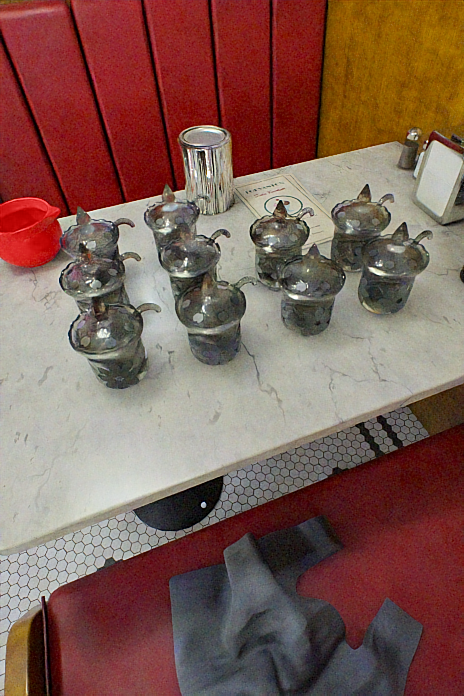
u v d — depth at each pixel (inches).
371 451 50.86
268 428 20.78
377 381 22.35
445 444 31.62
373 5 39.36
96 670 23.55
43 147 45.18
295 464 50.22
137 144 47.89
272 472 49.69
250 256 30.19
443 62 34.02
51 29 38.56
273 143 53.94
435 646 23.53
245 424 20.99
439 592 25.25
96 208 51.15
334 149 52.92
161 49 42.61
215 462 19.71
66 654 24.11
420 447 31.64
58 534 18.40
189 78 45.27
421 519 28.10
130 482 19.26
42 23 38.06
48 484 19.38
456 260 28.76
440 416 48.69
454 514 28.21
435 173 30.85
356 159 39.39
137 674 23.34
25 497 19.02
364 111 45.19
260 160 54.57
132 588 26.20
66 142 45.19
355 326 25.10
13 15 37.12
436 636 23.83
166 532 45.71
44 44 39.10
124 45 41.30
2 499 19.01
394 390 21.91
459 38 32.04
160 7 40.31
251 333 25.13
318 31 46.70
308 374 22.88
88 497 18.88
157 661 23.69
